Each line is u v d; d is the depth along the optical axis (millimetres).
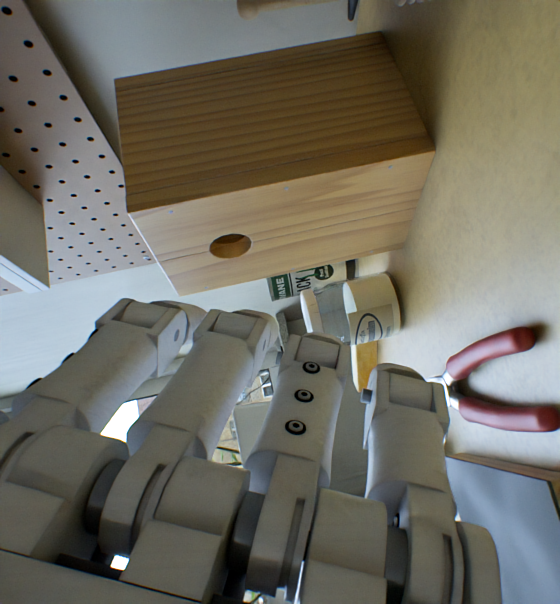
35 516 55
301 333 1190
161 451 68
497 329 272
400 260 424
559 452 236
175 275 361
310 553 57
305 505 62
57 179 465
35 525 54
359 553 57
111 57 380
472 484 320
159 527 55
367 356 610
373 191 322
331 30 405
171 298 879
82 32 354
